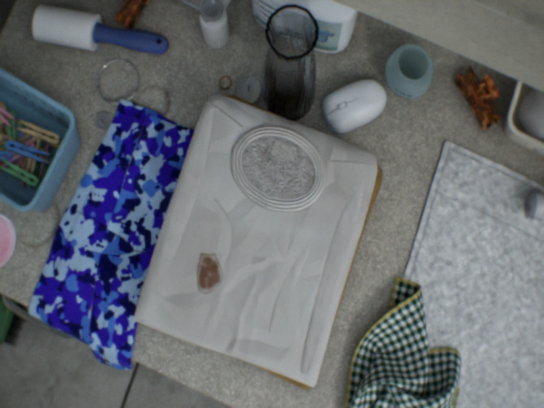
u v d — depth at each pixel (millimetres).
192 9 1022
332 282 874
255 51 1008
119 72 1006
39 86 1006
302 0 873
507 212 953
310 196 889
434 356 913
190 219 896
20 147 940
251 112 916
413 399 855
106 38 982
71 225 956
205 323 874
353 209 888
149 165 963
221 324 873
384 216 960
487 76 943
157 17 1021
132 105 986
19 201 925
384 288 942
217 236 891
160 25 1019
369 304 938
